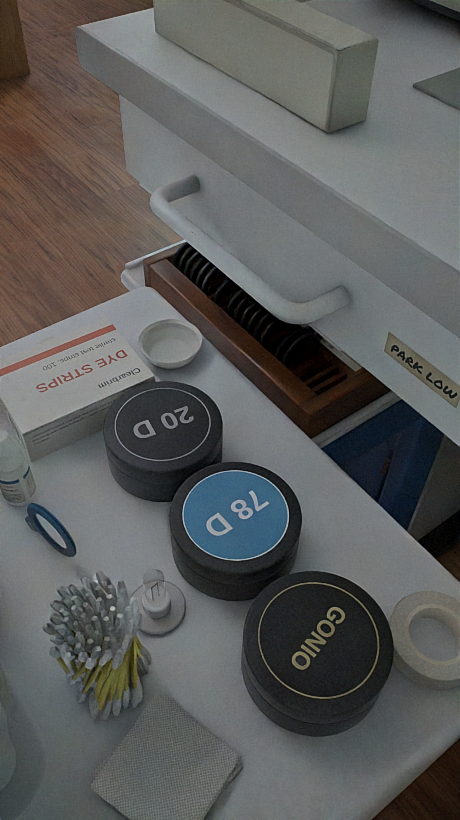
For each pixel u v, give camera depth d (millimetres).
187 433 414
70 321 528
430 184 335
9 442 384
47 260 1760
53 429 431
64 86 2424
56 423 429
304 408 503
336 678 319
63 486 428
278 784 319
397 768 324
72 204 1930
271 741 331
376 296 355
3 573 388
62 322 528
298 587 349
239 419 466
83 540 403
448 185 335
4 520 411
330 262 373
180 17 425
